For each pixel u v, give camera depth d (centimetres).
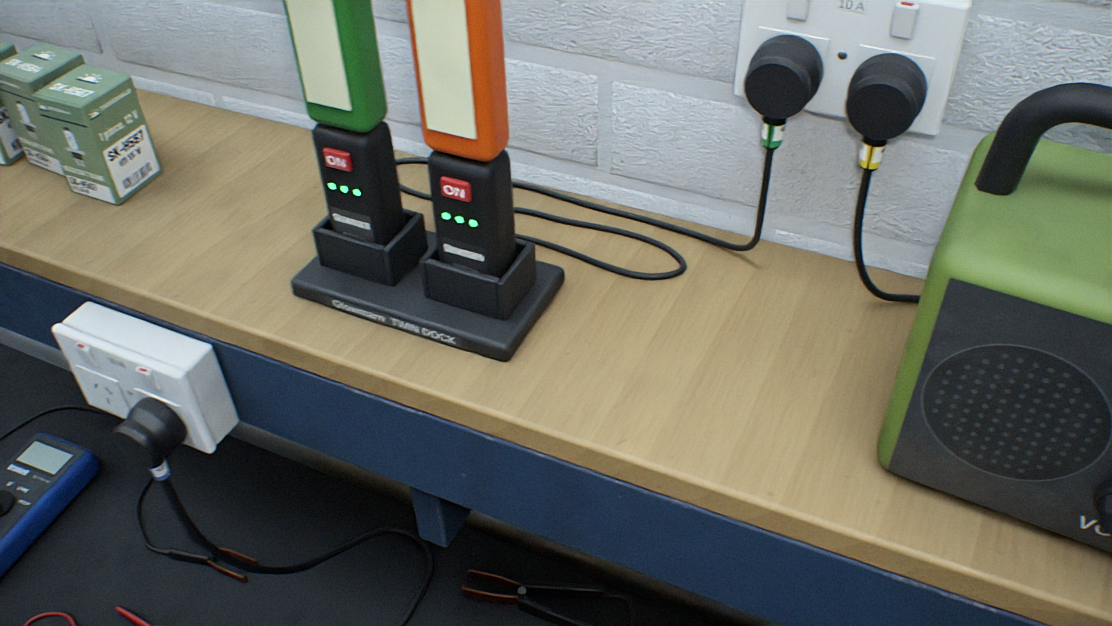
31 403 118.7
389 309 58.8
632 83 62.8
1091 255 39.7
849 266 63.1
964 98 53.7
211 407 64.1
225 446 112.7
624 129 65.1
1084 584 44.6
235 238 67.0
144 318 64.6
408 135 74.3
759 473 50.3
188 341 62.8
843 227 62.6
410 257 61.1
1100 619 43.6
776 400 54.2
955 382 43.5
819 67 51.3
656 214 67.9
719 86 60.1
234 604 96.7
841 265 63.2
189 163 74.6
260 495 107.2
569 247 65.3
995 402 43.0
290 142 76.5
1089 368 39.6
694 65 59.9
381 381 56.8
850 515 48.1
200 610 96.2
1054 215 41.9
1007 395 42.5
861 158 52.0
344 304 60.0
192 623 95.1
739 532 51.1
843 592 50.5
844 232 62.8
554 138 68.2
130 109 68.8
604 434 52.6
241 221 68.5
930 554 46.2
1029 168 44.7
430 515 68.5
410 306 58.9
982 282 39.9
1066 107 39.2
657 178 66.5
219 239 66.9
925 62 49.7
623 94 63.4
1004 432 43.8
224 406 65.4
